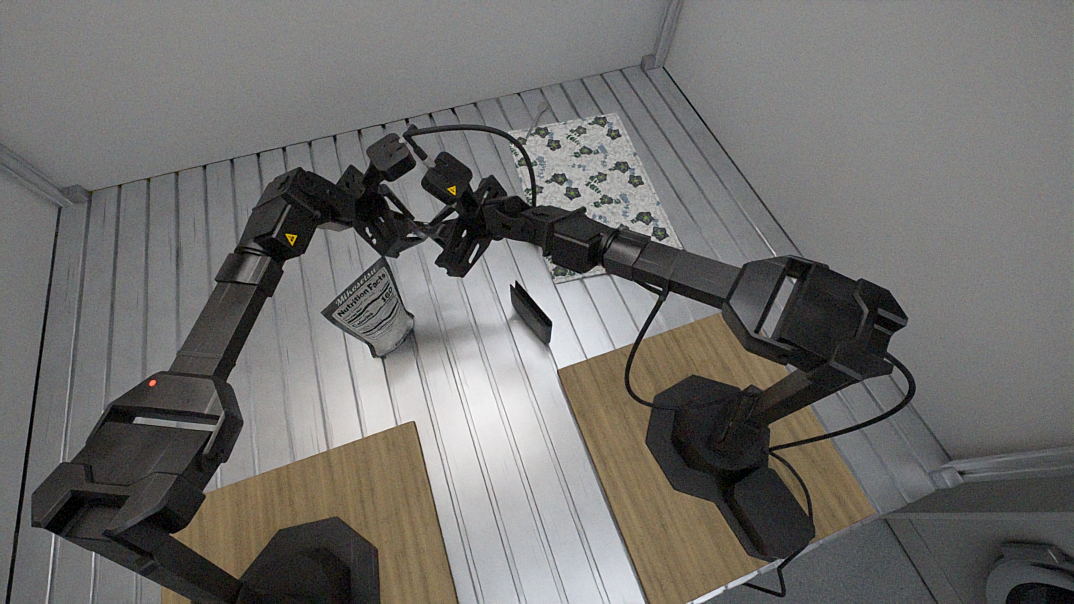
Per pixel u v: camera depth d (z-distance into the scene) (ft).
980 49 1.833
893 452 2.511
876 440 2.538
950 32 1.911
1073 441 1.940
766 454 2.179
